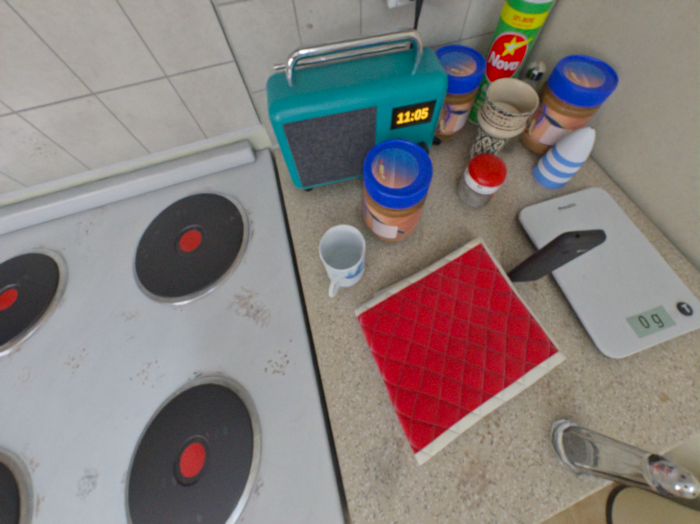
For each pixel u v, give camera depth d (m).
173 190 0.436
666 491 0.183
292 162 0.354
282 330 0.331
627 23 0.360
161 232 0.391
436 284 0.318
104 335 0.334
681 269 0.354
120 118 0.353
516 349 0.284
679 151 0.343
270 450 0.277
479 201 0.389
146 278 0.359
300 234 0.395
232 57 0.341
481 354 0.283
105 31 0.281
